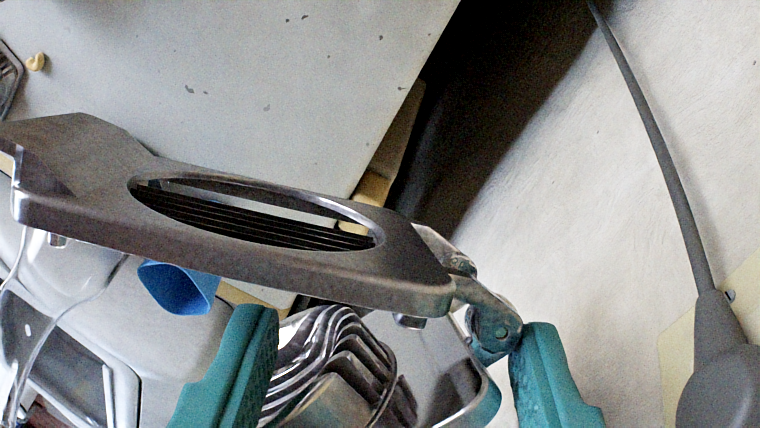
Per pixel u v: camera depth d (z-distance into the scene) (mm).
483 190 529
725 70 207
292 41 381
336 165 444
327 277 109
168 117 450
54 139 118
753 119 176
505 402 280
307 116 420
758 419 93
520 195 419
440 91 1269
